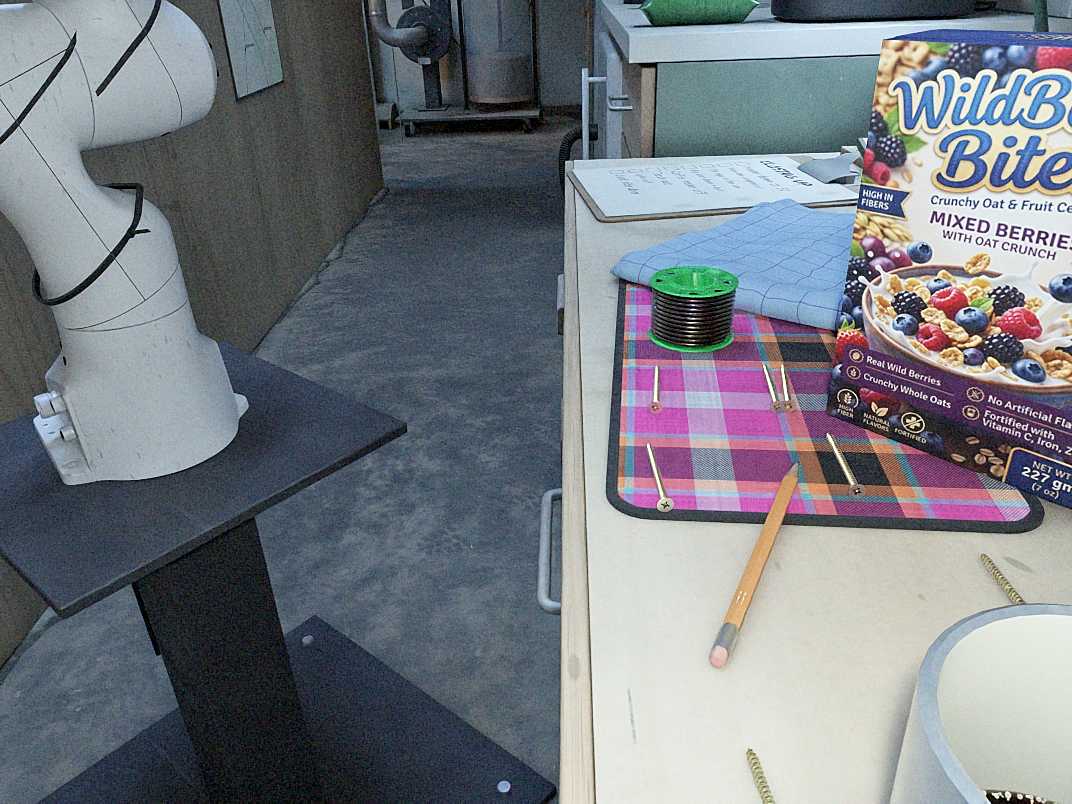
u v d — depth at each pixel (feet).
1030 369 1.243
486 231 11.155
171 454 2.455
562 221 11.443
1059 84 1.091
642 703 0.985
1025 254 1.194
